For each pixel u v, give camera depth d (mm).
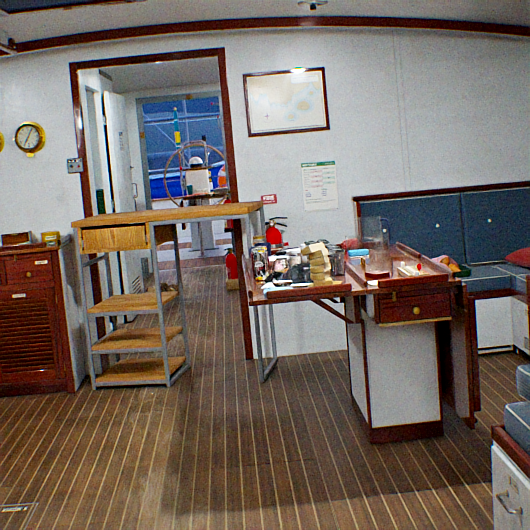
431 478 3668
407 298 3707
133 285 7975
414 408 4160
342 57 5850
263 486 3767
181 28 5345
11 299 5489
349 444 4186
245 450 4241
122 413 5035
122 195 7819
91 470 4140
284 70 5830
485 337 5492
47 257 5470
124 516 3568
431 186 5963
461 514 3285
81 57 5787
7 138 5825
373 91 5881
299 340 6041
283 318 6021
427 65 5875
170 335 5704
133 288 7972
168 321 7657
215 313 7827
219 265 10948
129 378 5557
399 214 5897
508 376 5032
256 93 5845
